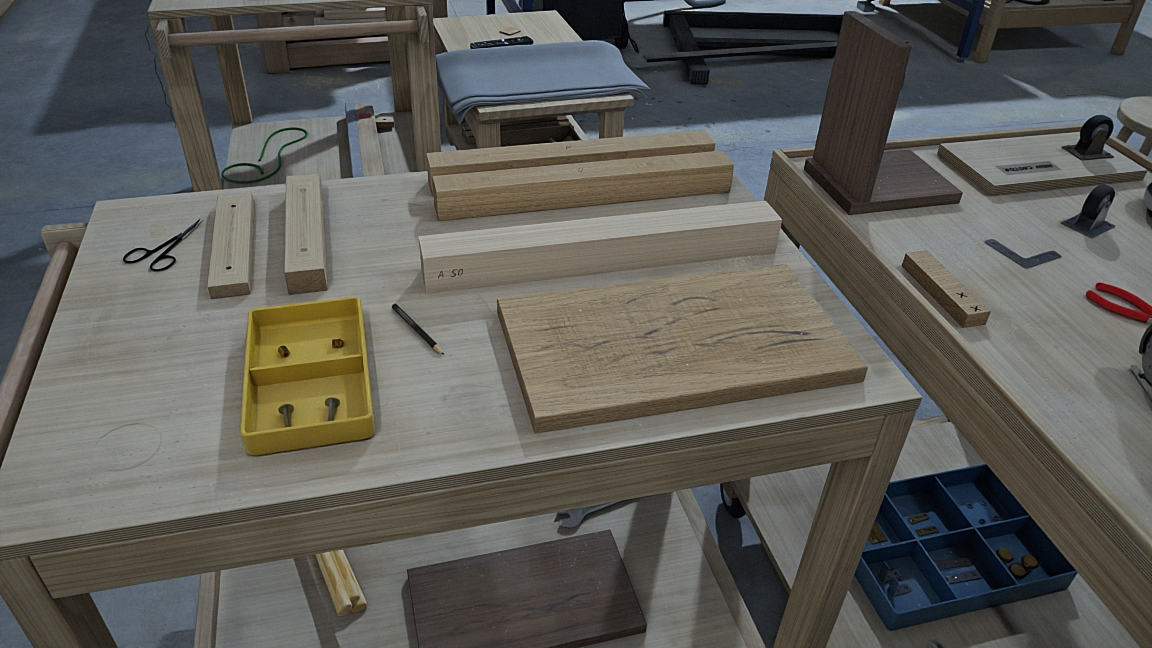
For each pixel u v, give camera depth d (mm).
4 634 1536
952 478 1641
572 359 895
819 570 1096
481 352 934
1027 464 872
